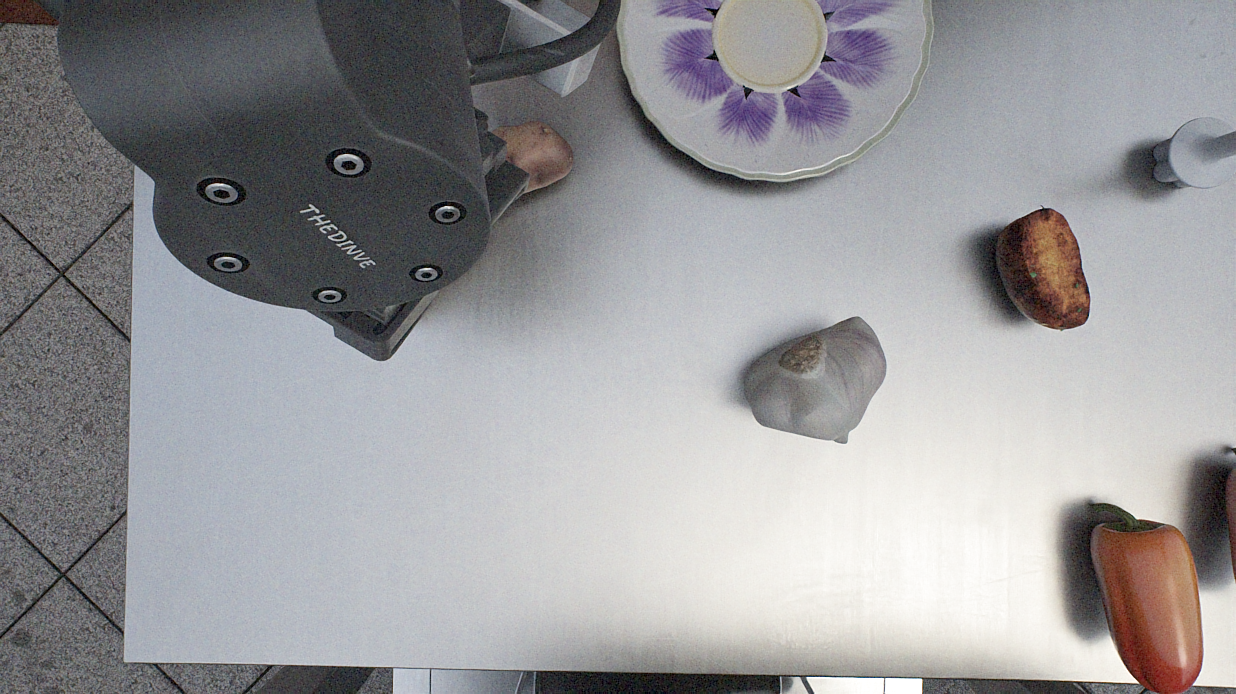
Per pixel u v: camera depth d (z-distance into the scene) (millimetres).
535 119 351
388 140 104
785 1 345
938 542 351
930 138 351
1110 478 351
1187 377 351
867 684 711
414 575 351
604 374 351
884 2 336
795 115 340
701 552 351
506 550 351
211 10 88
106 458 1232
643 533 351
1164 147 343
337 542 351
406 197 117
